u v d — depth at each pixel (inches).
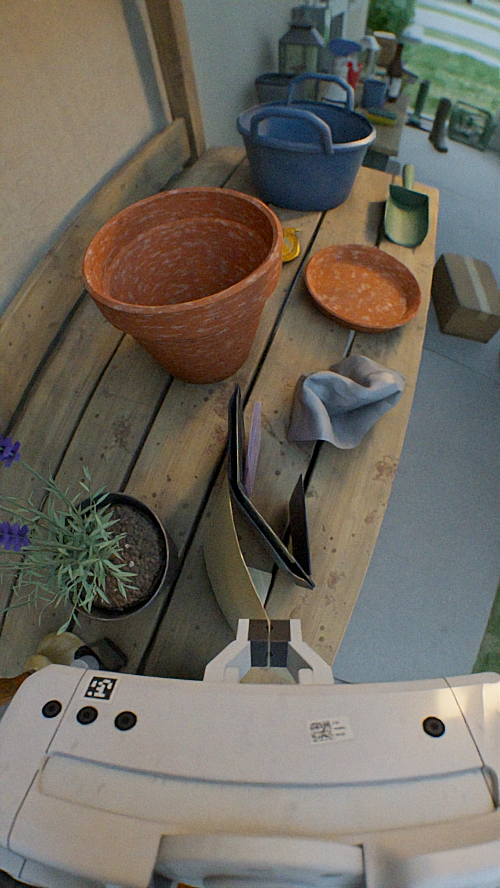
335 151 11.90
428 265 15.52
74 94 10.02
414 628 44.06
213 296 8.88
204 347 11.62
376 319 14.97
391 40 36.32
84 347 16.83
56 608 14.91
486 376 47.90
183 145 17.46
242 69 19.14
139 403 15.86
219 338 11.26
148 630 14.33
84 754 3.64
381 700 4.06
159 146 15.63
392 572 45.53
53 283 15.05
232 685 4.63
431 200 16.33
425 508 46.18
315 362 15.25
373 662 44.08
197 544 14.63
